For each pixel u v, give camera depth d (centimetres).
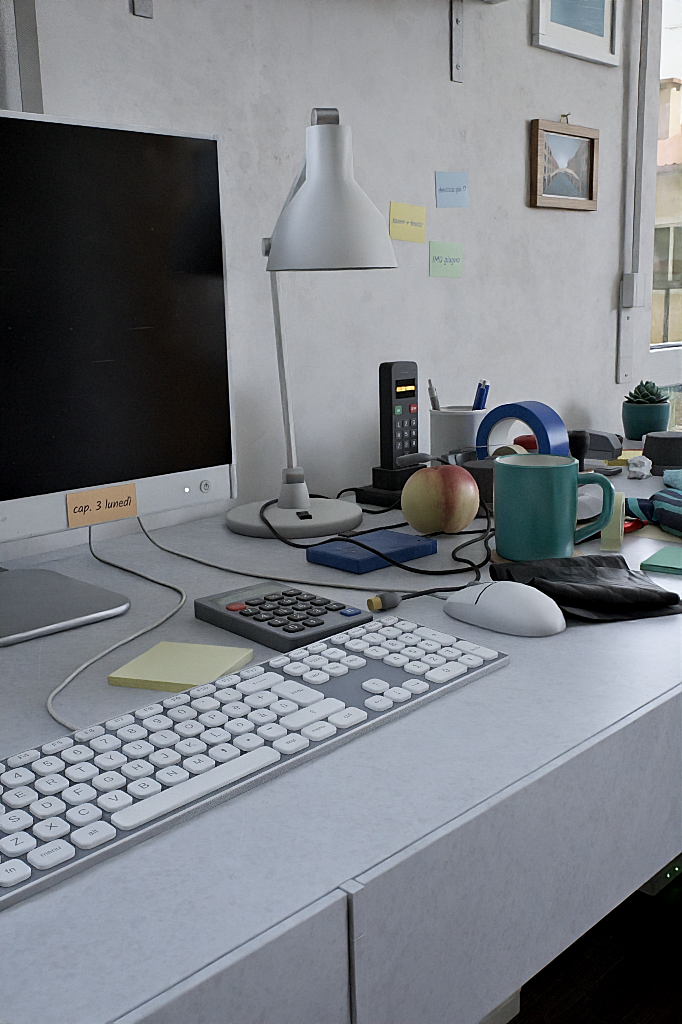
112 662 75.3
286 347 130.4
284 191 126.9
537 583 82.5
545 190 165.1
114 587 95.2
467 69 148.6
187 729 60.1
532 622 78.3
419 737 61.2
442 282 150.7
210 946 41.9
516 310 164.7
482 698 66.9
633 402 180.0
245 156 121.9
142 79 110.6
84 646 79.0
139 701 67.8
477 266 156.1
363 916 46.1
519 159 160.2
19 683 71.6
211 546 110.2
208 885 46.3
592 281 179.7
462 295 154.4
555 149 165.5
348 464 141.3
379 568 99.0
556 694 67.2
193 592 92.9
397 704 64.9
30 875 46.4
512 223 161.0
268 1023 42.8
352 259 89.6
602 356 185.2
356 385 140.5
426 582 94.3
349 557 98.1
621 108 179.2
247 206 123.1
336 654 71.8
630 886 65.7
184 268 93.6
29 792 52.8
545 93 162.8
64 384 86.7
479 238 155.6
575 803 59.1
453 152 148.7
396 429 128.4
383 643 74.0
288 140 126.3
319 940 44.5
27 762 56.3
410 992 49.8
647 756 65.0
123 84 109.1
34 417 85.1
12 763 55.8
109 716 65.5
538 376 171.5
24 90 99.3
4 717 65.8
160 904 44.9
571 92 167.9
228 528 118.7
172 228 92.2
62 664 75.2
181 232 92.9
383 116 137.6
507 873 54.8
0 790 53.0
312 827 51.1
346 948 45.9
